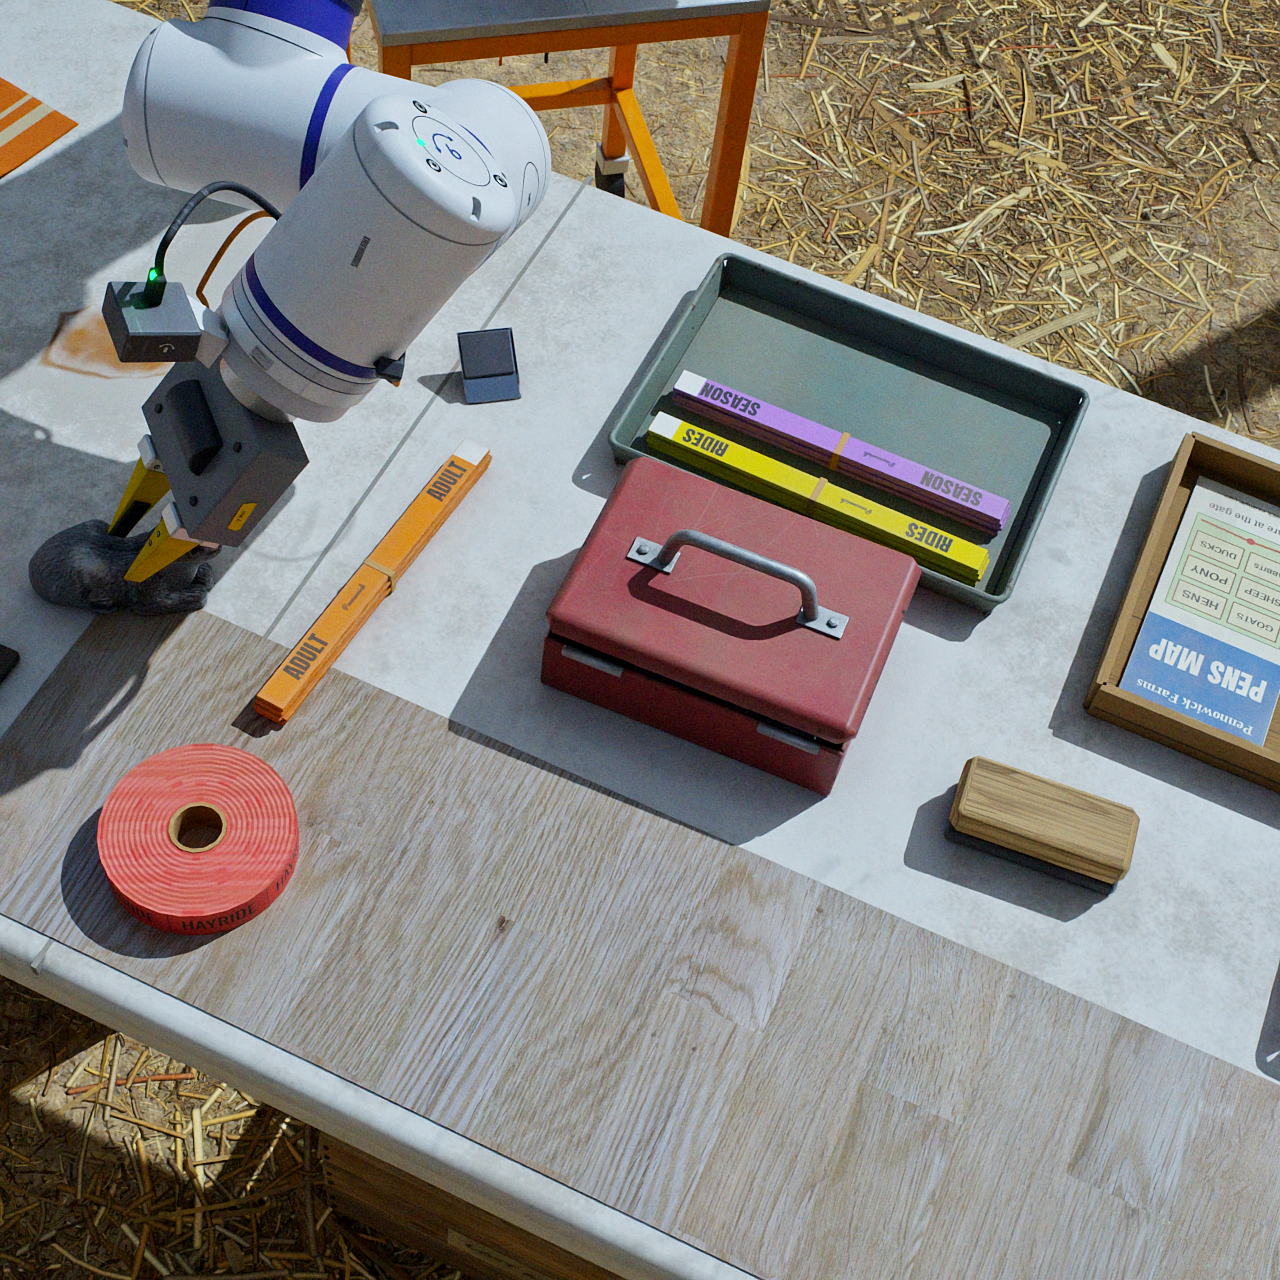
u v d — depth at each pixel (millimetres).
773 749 1154
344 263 997
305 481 1275
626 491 1200
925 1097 1065
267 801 1104
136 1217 1711
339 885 1105
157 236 1392
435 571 1243
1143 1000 1114
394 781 1148
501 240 1102
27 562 1216
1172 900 1154
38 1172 1725
